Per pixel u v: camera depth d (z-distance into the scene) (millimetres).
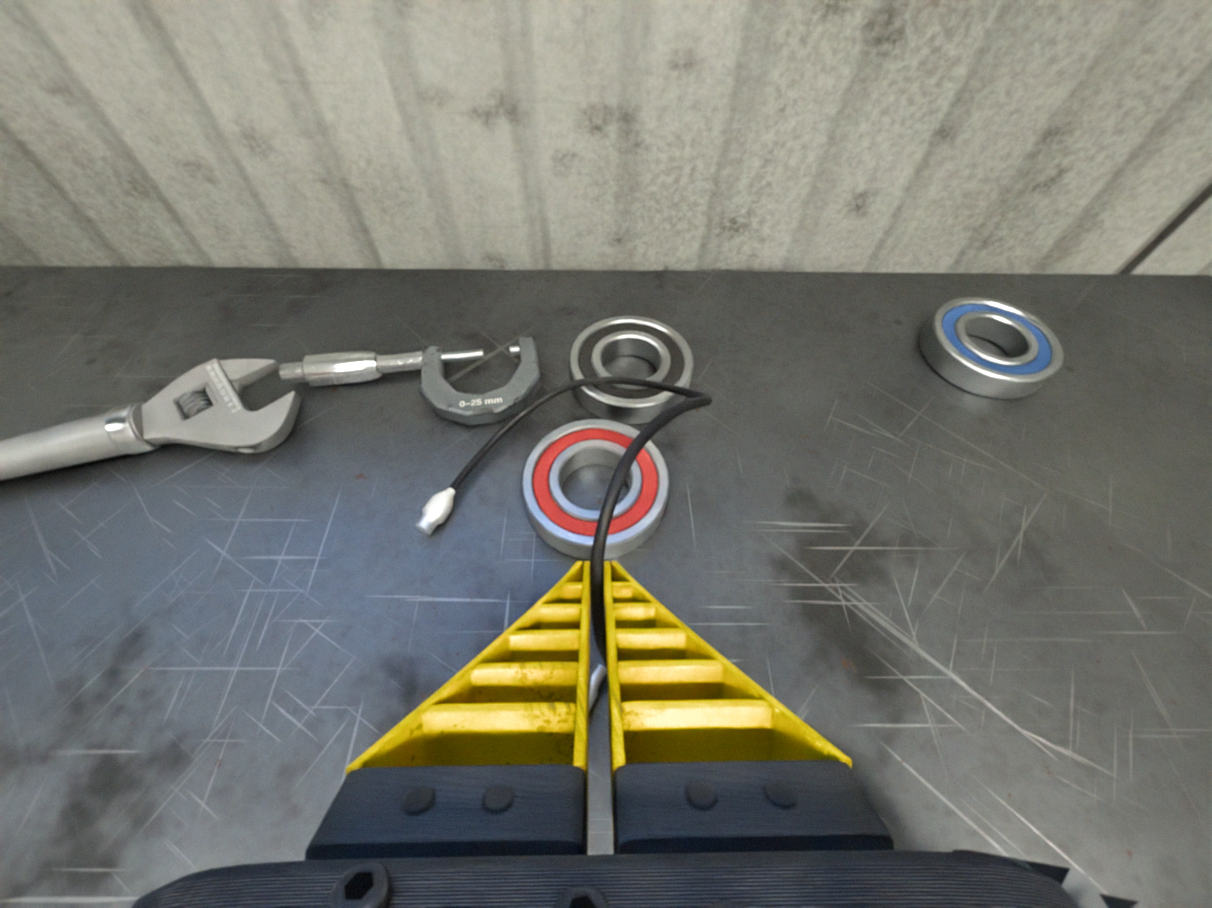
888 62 266
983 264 369
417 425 281
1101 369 308
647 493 240
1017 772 191
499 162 310
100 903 169
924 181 319
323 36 258
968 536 246
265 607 224
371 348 314
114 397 291
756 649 215
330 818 71
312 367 282
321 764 191
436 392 277
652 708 92
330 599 226
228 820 181
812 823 70
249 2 247
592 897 52
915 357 313
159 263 371
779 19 251
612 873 57
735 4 247
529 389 282
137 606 224
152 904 56
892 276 358
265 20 252
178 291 343
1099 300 345
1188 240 352
